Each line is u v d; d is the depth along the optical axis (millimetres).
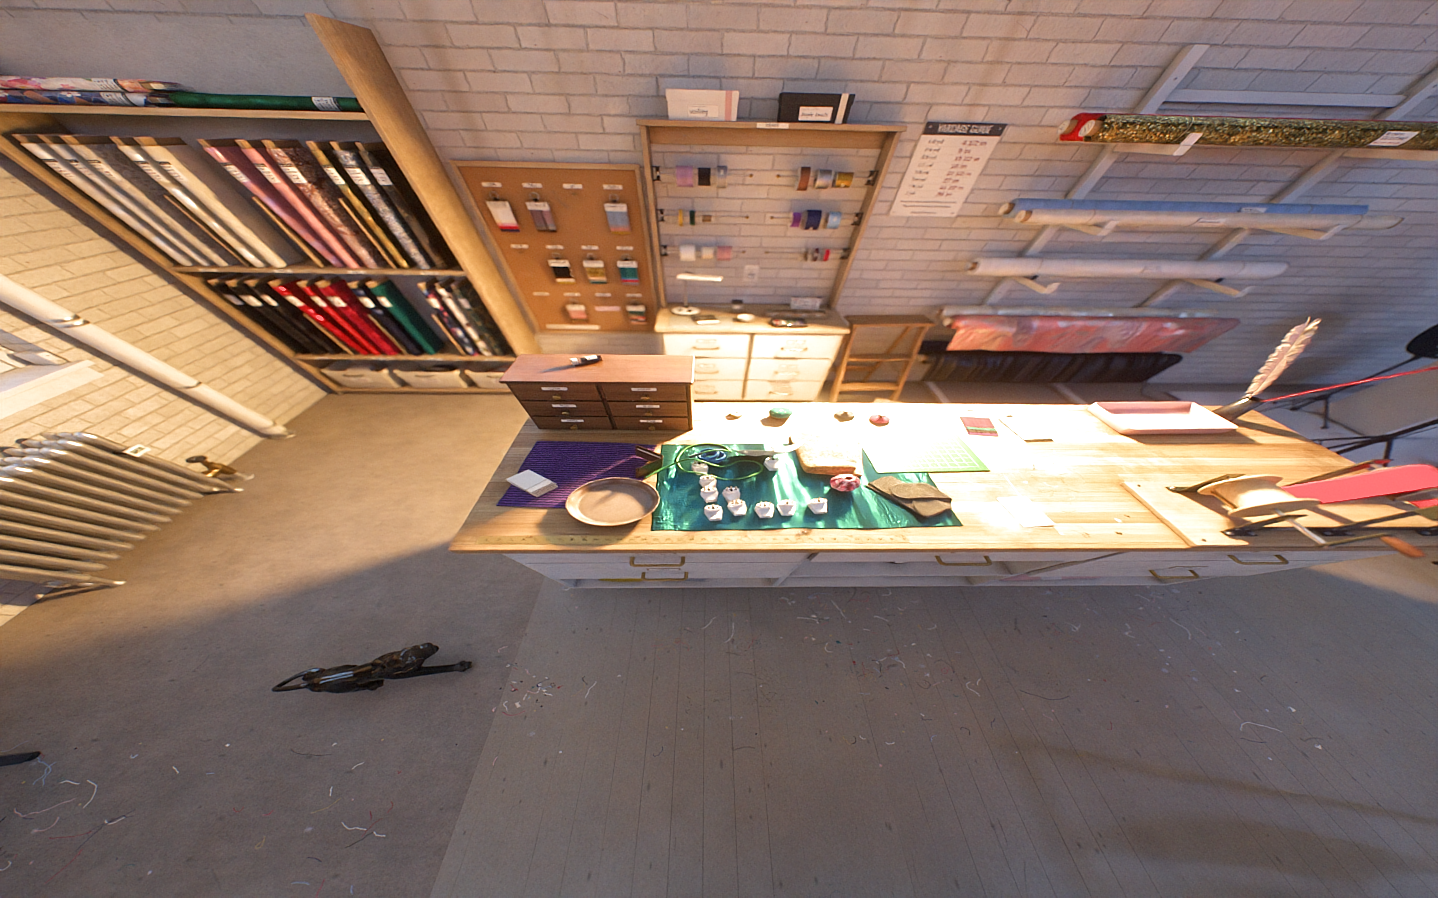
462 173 1716
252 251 1837
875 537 935
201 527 1865
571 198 1814
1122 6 1300
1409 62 1430
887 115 1557
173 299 1971
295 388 2559
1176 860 1072
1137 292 2336
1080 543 933
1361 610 1650
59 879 1007
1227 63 1428
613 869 1039
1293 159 1709
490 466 2229
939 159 1690
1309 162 1720
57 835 1068
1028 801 1160
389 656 1272
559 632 1516
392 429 2474
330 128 1572
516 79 1451
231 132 1581
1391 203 1882
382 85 1379
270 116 1345
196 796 1134
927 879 1036
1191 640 1538
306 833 1080
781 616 1582
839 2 1286
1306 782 1207
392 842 1070
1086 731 1298
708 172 1664
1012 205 1758
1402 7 1307
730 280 2237
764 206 1869
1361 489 862
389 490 2072
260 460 2231
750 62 1415
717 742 1256
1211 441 1253
